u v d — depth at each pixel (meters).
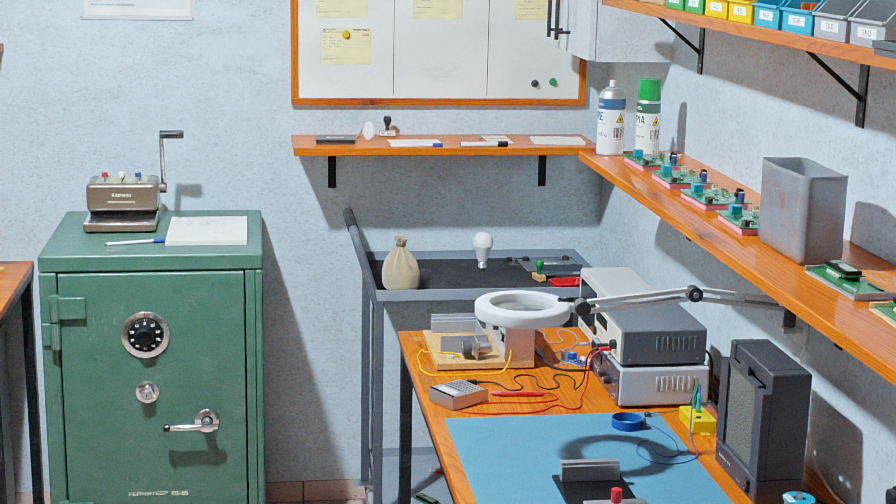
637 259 3.677
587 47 3.320
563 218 4.054
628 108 3.745
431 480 3.910
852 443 2.359
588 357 2.886
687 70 3.230
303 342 4.023
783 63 2.644
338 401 4.085
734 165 2.922
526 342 3.042
